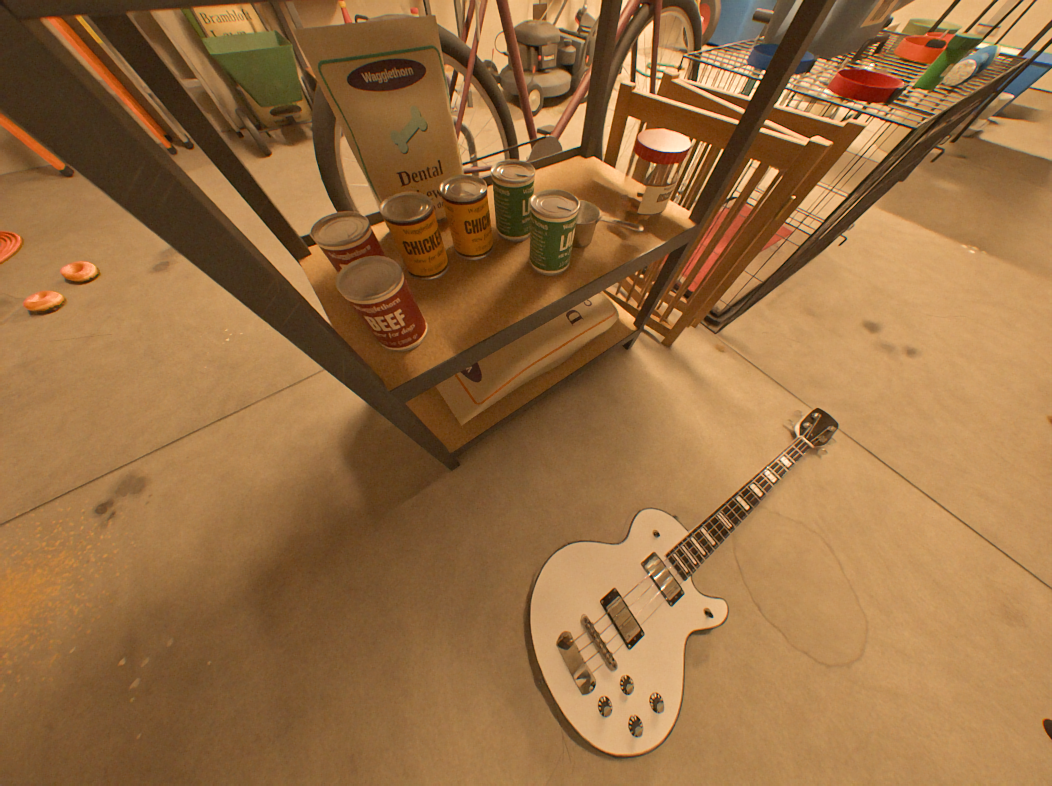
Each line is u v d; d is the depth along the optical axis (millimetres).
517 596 639
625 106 640
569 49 1975
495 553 679
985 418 898
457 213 436
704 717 551
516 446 813
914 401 923
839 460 817
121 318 1011
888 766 525
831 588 662
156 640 586
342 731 530
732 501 700
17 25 99
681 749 529
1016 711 566
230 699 547
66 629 591
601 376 940
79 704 538
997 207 1562
